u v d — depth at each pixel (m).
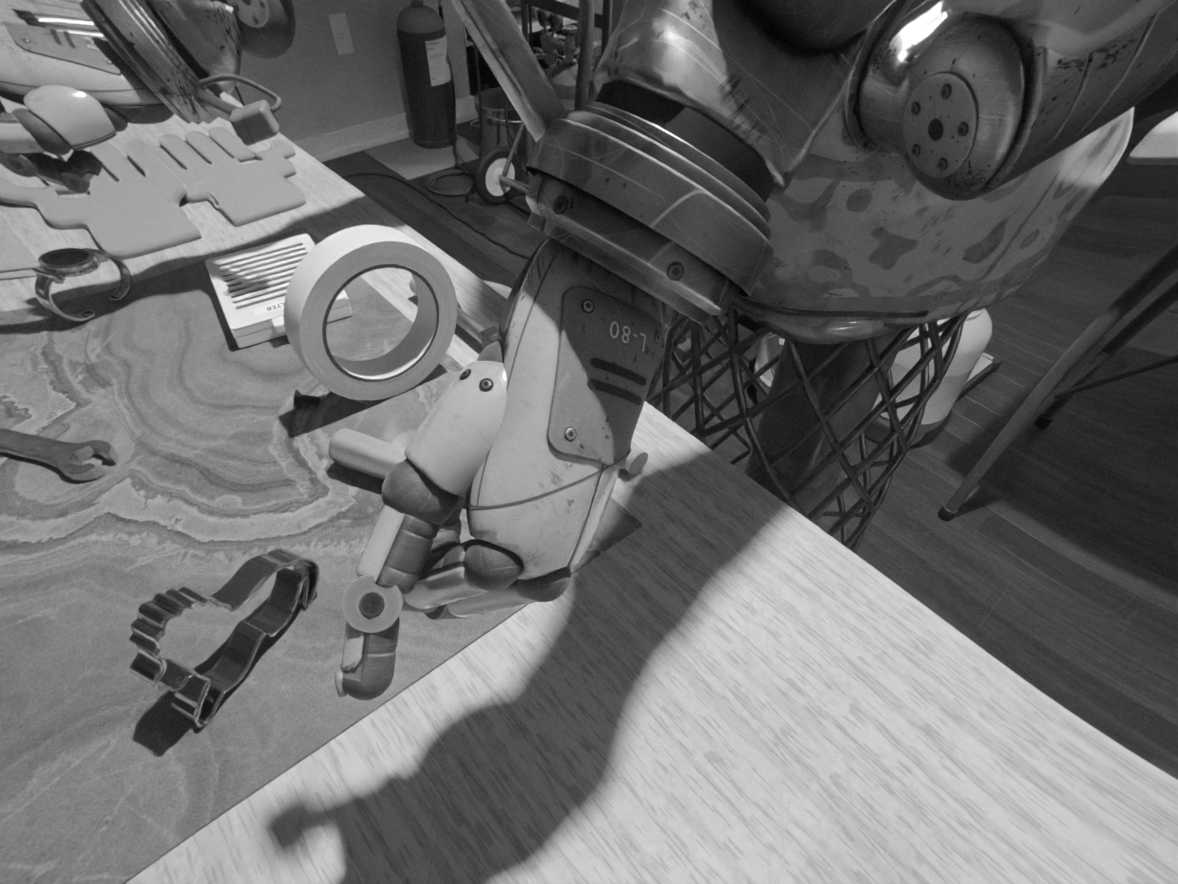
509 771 0.289
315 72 2.495
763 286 0.525
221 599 0.299
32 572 0.355
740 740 0.298
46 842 0.270
